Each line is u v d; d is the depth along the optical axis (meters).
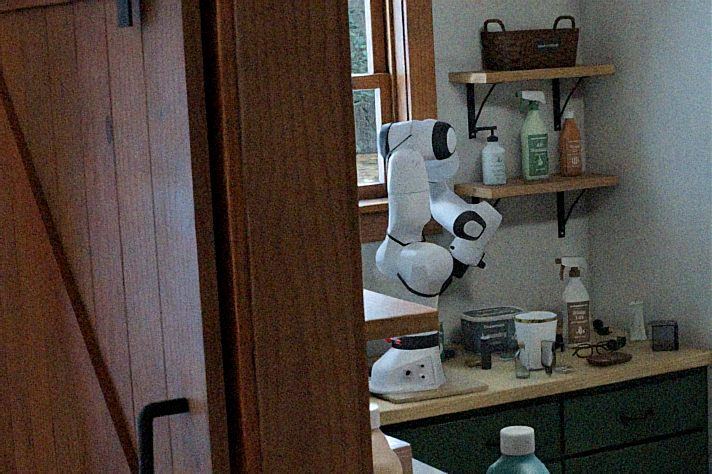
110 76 1.950
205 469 1.791
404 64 4.698
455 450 4.178
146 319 1.922
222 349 1.801
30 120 2.318
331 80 1.769
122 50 1.898
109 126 1.974
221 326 1.795
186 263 1.772
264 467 1.776
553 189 4.715
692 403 4.529
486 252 4.888
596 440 4.385
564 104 4.905
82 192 2.112
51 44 2.176
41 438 2.467
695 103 4.493
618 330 4.907
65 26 2.106
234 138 1.729
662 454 4.496
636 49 4.716
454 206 4.553
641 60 4.700
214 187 1.768
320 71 1.762
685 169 4.568
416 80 4.700
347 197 1.798
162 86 1.782
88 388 2.135
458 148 4.809
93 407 2.123
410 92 4.695
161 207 1.828
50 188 2.255
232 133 1.727
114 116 1.952
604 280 4.999
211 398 1.761
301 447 1.794
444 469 4.168
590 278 5.069
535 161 4.775
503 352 4.678
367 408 1.835
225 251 1.759
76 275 2.181
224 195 1.744
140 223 1.903
